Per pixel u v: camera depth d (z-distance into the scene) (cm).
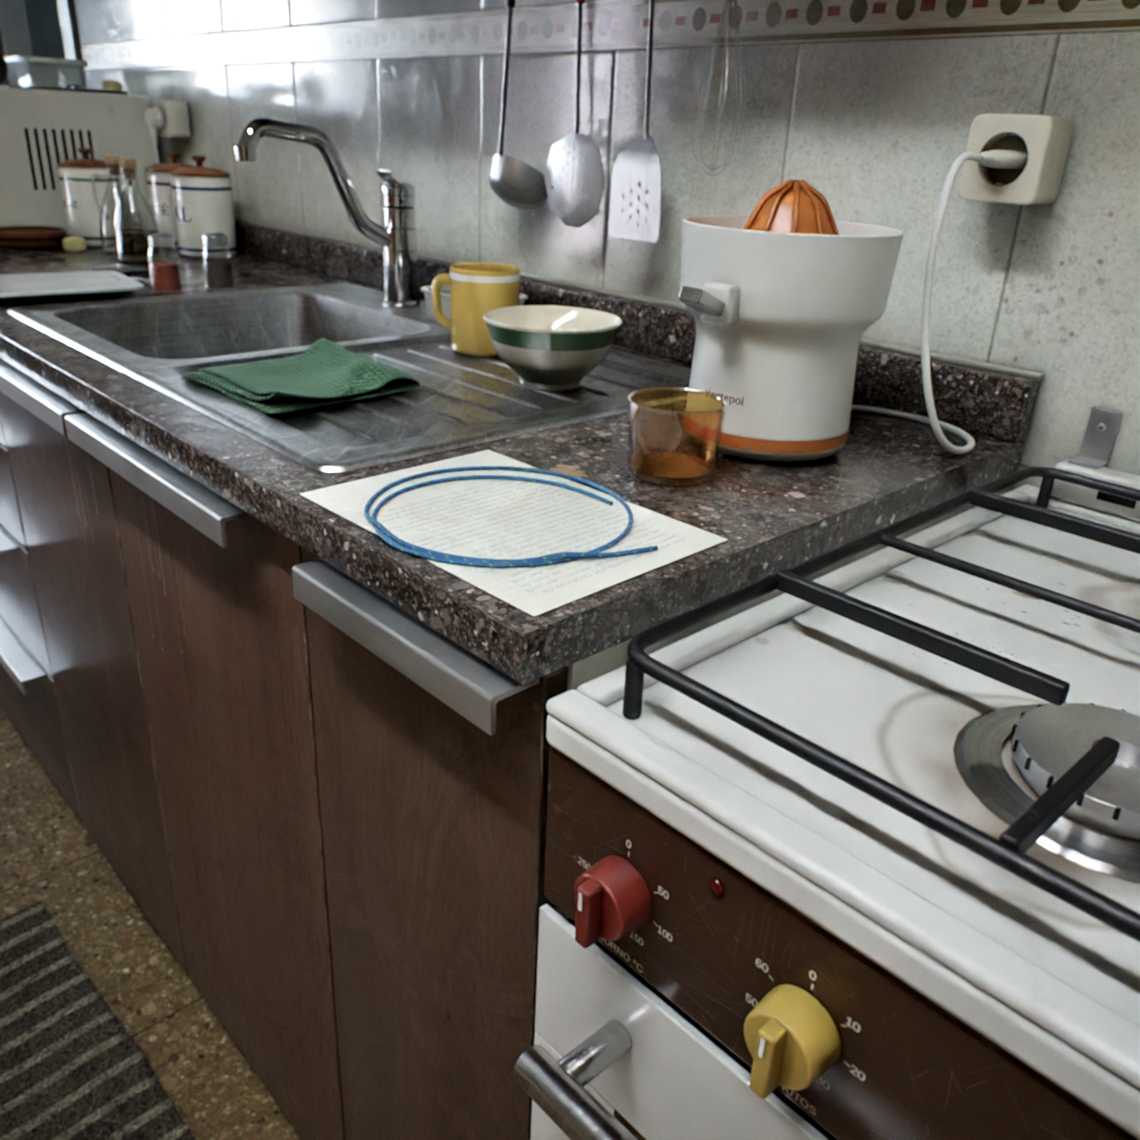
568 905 54.5
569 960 55.1
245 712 86.8
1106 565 72.5
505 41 122.9
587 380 102.5
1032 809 38.1
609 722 48.9
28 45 302.1
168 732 105.9
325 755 76.1
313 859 83.5
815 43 92.8
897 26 86.7
